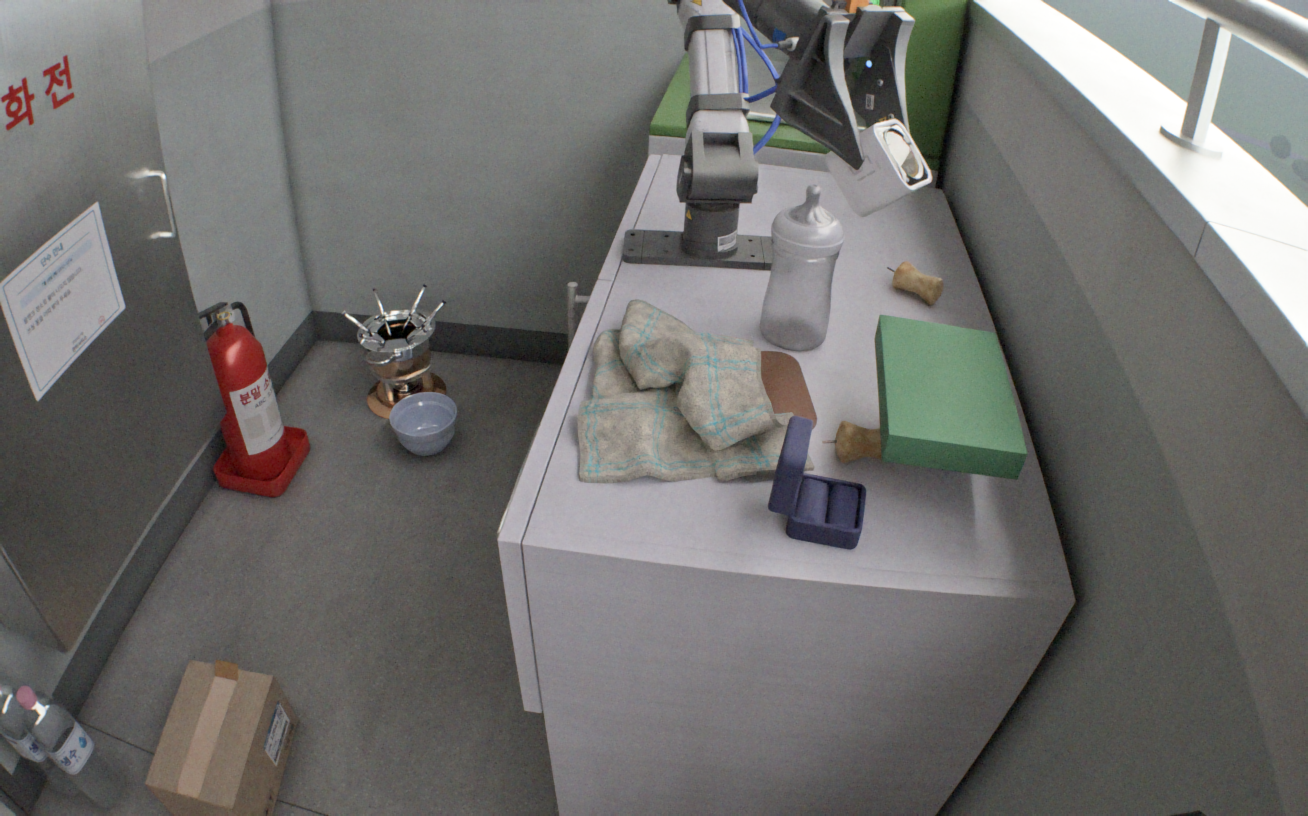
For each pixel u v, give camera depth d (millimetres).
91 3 885
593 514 649
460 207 1992
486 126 1851
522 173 1920
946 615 620
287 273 2058
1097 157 651
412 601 1604
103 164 1032
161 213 1221
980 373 672
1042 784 608
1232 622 389
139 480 1255
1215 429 440
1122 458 574
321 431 1983
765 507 666
